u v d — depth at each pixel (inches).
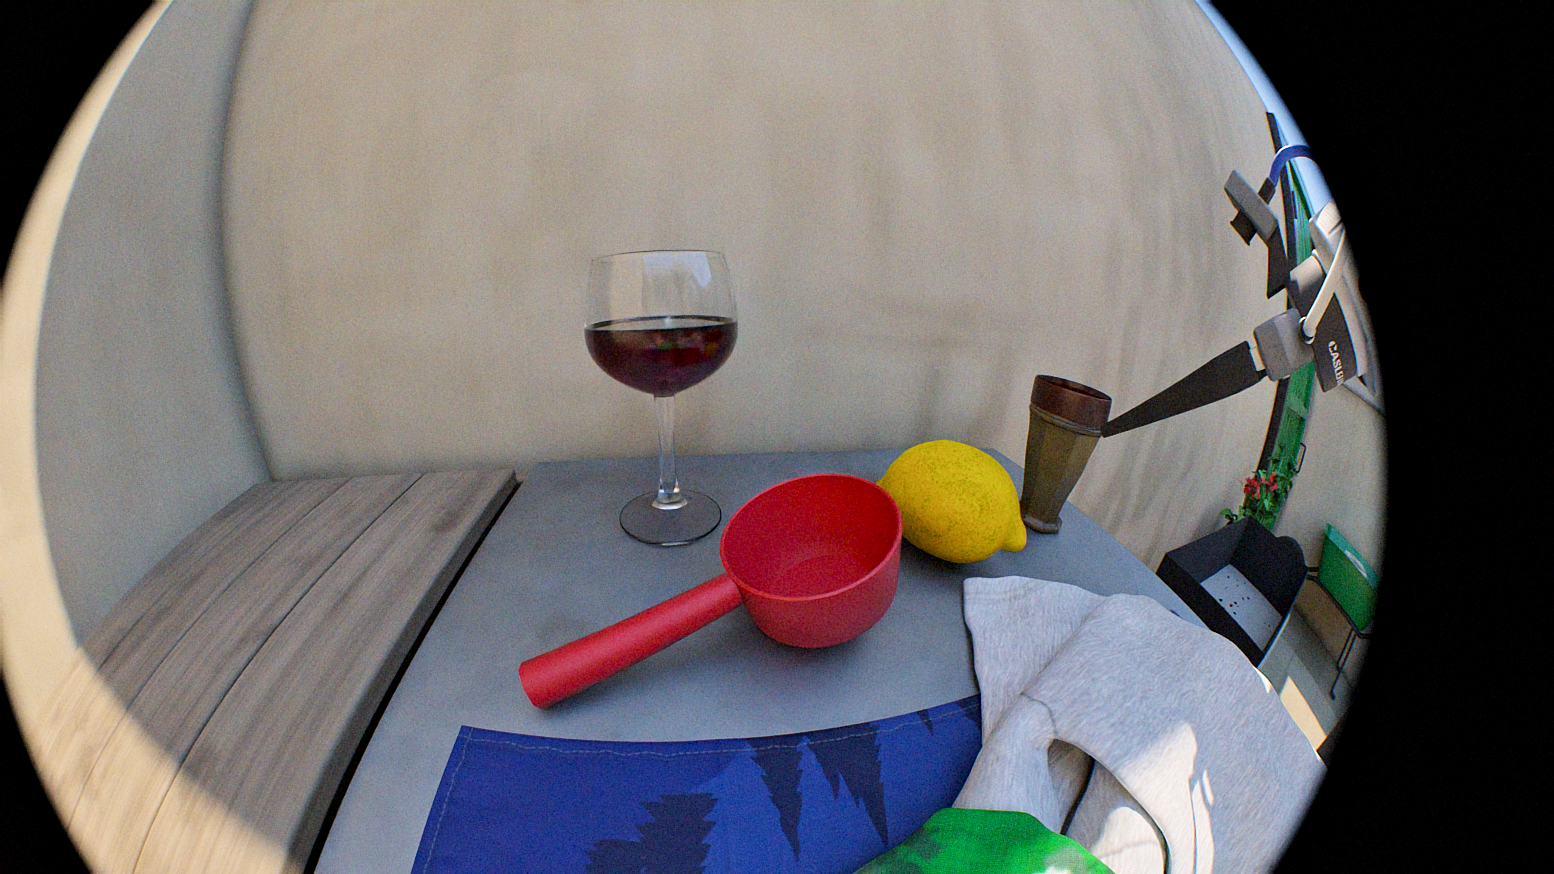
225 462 12.89
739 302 13.80
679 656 7.20
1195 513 19.54
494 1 7.79
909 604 7.91
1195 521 20.02
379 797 4.13
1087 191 10.41
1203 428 15.64
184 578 7.02
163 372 8.39
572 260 12.99
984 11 6.99
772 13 8.65
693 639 7.56
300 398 14.52
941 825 3.12
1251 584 10.97
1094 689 3.48
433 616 17.77
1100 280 12.34
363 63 8.06
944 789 4.23
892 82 9.70
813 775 4.88
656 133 11.06
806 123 10.80
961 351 14.44
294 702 4.79
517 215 12.14
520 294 13.42
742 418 15.73
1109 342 13.70
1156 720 2.52
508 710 6.03
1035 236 11.92
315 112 8.63
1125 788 2.08
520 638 7.56
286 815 2.93
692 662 7.06
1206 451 16.57
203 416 11.27
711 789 4.81
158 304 7.27
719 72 9.97
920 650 6.76
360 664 5.93
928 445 8.94
